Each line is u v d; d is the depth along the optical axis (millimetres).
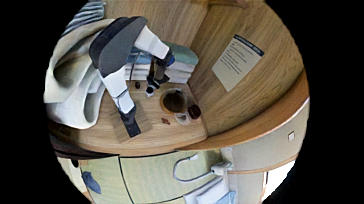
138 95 508
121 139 310
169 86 658
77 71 122
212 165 1035
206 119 535
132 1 186
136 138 357
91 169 343
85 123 182
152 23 430
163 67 345
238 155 854
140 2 222
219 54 399
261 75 193
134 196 399
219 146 378
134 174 646
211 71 482
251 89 249
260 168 382
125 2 166
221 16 280
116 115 366
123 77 165
